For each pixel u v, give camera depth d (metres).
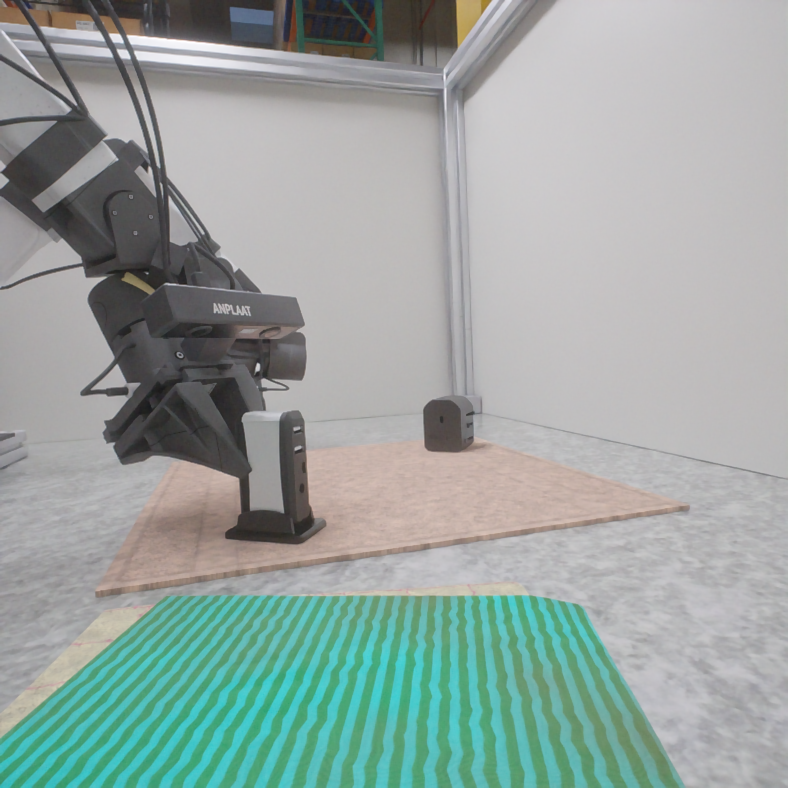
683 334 0.608
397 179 1.126
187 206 0.704
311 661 0.228
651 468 0.570
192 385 0.398
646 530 0.384
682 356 0.611
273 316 0.421
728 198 0.542
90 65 0.957
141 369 0.427
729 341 0.552
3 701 0.220
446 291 1.163
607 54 0.696
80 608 0.301
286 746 0.178
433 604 0.274
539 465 0.591
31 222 0.650
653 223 0.639
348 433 0.923
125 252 0.426
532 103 0.869
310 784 0.162
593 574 0.315
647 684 0.212
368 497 0.491
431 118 1.137
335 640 0.243
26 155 0.386
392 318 1.142
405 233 1.138
